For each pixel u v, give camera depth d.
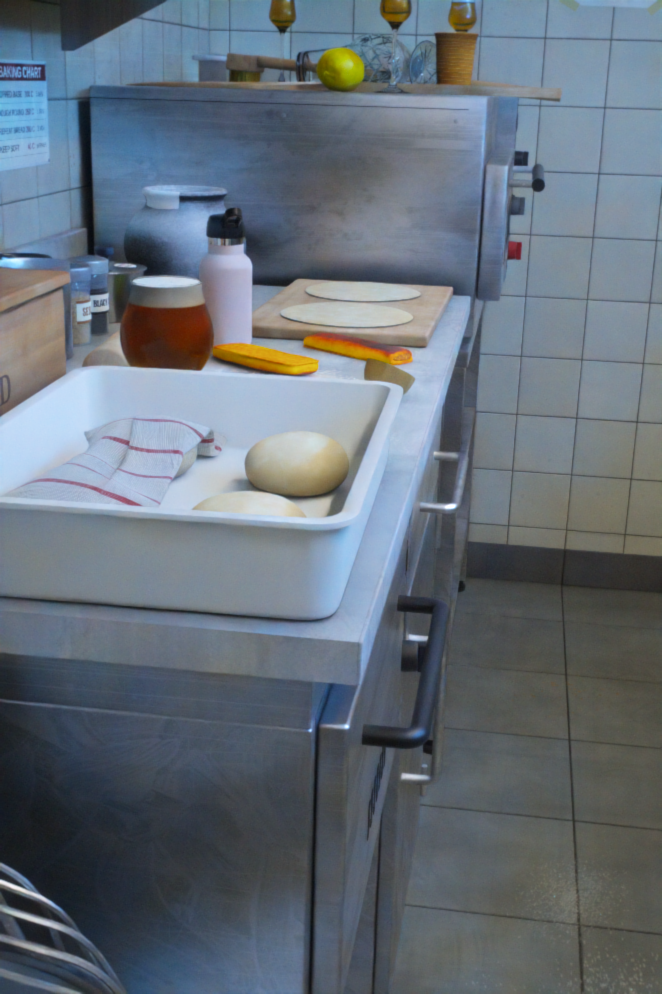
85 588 0.860
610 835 2.232
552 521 3.306
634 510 3.264
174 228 1.990
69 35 2.106
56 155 2.137
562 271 3.108
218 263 1.655
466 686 2.768
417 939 1.946
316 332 1.755
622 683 2.804
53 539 0.849
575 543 3.315
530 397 3.215
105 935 0.930
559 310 3.138
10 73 1.916
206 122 2.182
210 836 0.890
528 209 3.075
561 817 2.283
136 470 1.046
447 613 1.175
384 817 1.482
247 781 0.872
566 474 3.265
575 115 2.993
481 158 2.132
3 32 1.889
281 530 0.824
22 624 0.855
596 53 2.945
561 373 3.185
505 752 2.500
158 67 2.675
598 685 2.791
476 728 2.589
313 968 0.934
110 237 2.269
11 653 0.869
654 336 3.122
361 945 1.527
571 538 3.313
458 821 2.261
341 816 0.890
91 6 2.086
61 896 0.925
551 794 2.356
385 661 1.114
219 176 2.206
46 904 0.754
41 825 0.909
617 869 2.136
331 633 0.834
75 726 0.879
